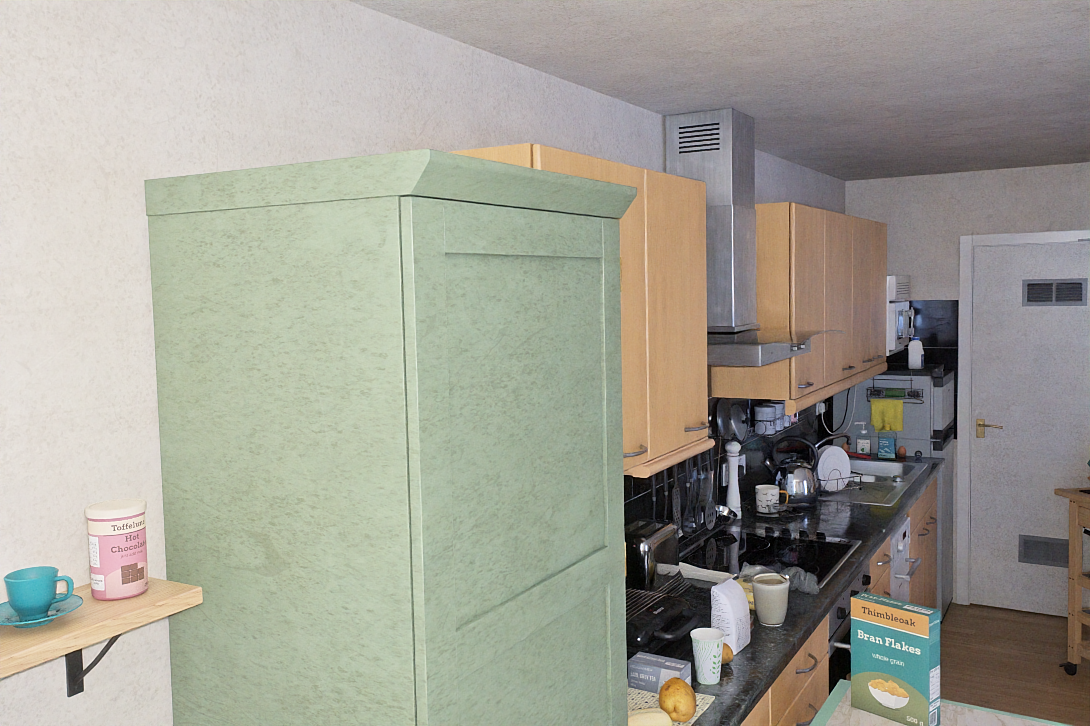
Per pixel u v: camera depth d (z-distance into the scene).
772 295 3.494
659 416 2.397
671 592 2.851
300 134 1.749
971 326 5.253
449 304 1.292
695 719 2.035
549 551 1.545
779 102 3.021
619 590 1.760
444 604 1.281
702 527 3.579
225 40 1.597
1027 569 5.210
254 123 1.654
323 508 1.316
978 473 5.294
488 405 1.380
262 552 1.383
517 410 1.450
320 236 1.281
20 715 1.317
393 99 1.978
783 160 4.441
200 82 1.554
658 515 3.211
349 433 1.282
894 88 2.851
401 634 1.263
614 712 1.750
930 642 2.176
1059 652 4.684
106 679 1.429
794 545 3.334
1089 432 5.013
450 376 1.297
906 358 5.427
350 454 1.284
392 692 1.278
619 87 2.726
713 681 2.213
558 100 2.582
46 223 1.333
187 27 1.531
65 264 1.358
